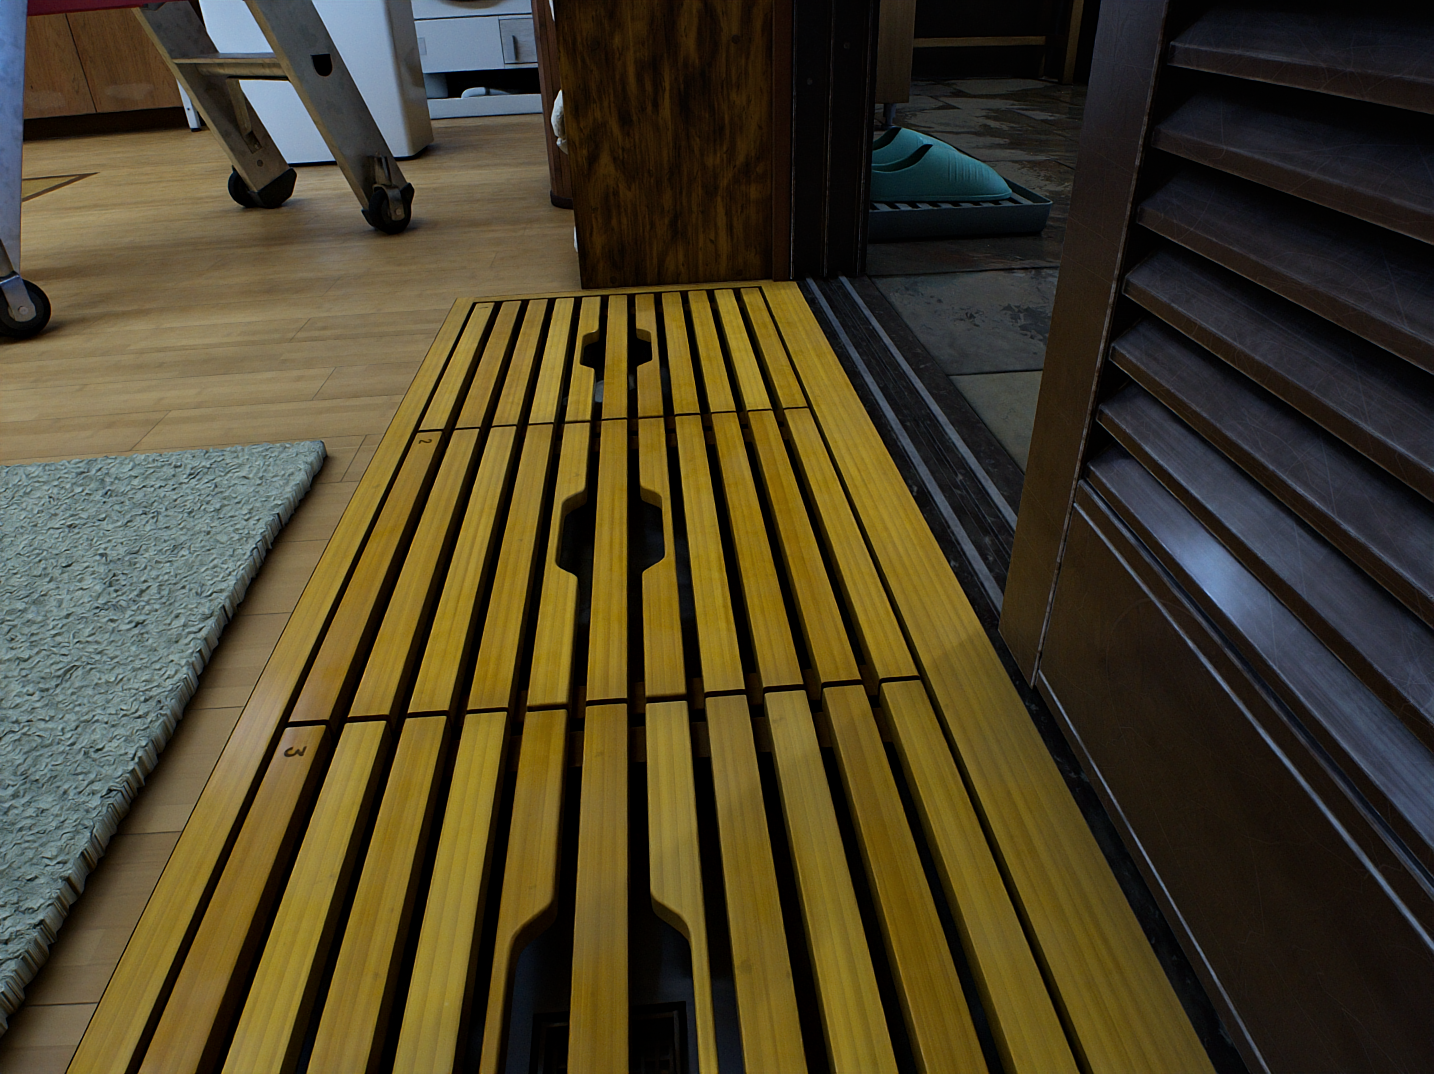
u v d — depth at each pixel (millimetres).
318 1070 353
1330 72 261
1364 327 257
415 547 687
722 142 1147
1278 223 304
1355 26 261
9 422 918
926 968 385
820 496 734
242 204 1789
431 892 425
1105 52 383
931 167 1436
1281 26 291
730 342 1042
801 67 1116
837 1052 355
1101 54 386
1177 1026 357
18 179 1124
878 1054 354
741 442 821
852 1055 354
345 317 1167
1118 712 418
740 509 720
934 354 997
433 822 516
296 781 487
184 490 755
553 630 595
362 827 471
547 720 523
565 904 468
